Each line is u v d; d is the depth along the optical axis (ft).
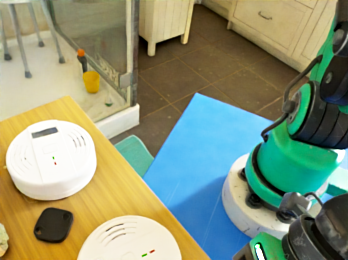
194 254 1.180
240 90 6.187
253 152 1.429
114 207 1.278
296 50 6.491
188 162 1.766
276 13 6.507
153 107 5.596
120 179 1.372
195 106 2.092
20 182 1.193
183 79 6.238
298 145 1.147
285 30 6.515
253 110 5.820
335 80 0.793
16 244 1.138
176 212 1.547
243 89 6.218
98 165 1.410
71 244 1.158
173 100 5.780
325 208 0.693
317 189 1.293
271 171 1.280
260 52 7.222
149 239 1.074
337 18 0.757
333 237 0.625
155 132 5.191
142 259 1.026
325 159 1.151
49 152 1.274
